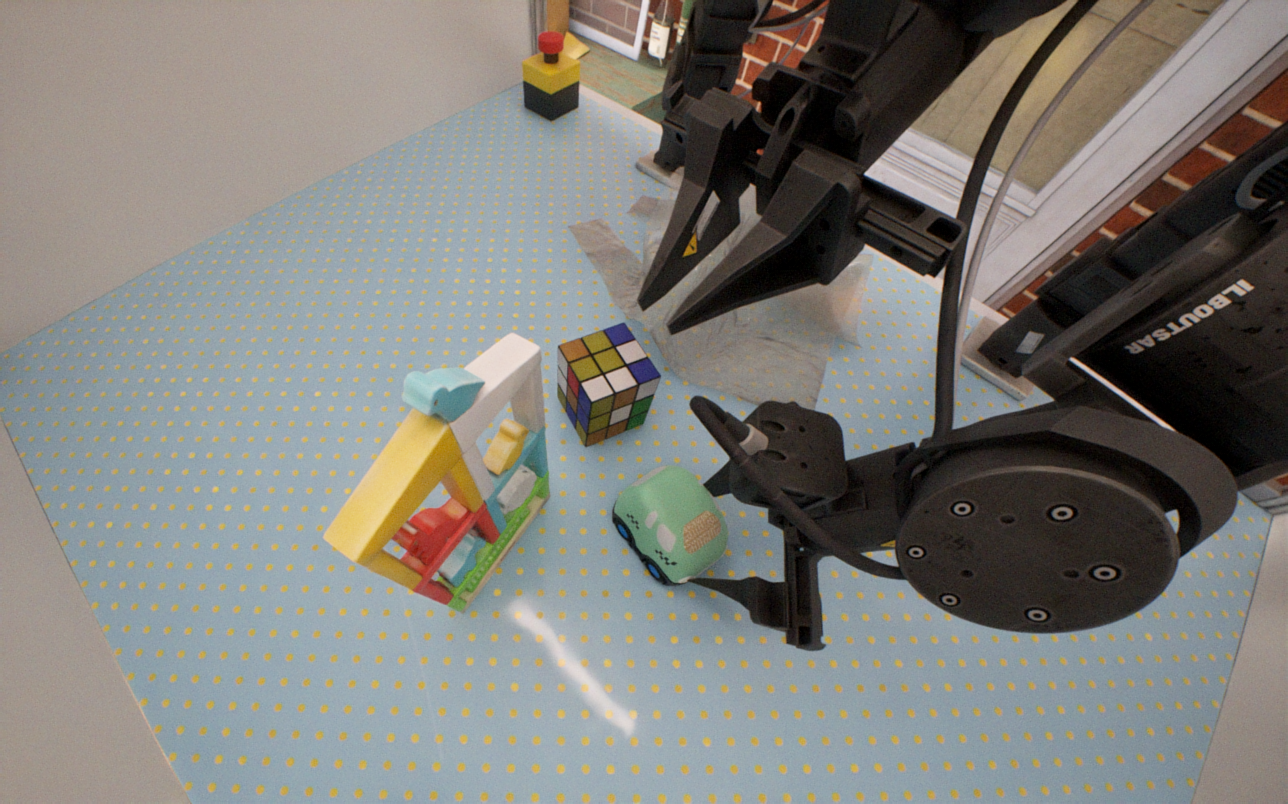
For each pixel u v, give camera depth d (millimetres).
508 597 330
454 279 466
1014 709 297
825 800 277
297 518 355
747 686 305
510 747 290
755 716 297
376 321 442
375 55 487
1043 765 283
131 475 371
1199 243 108
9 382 413
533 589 333
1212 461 91
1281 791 238
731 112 165
